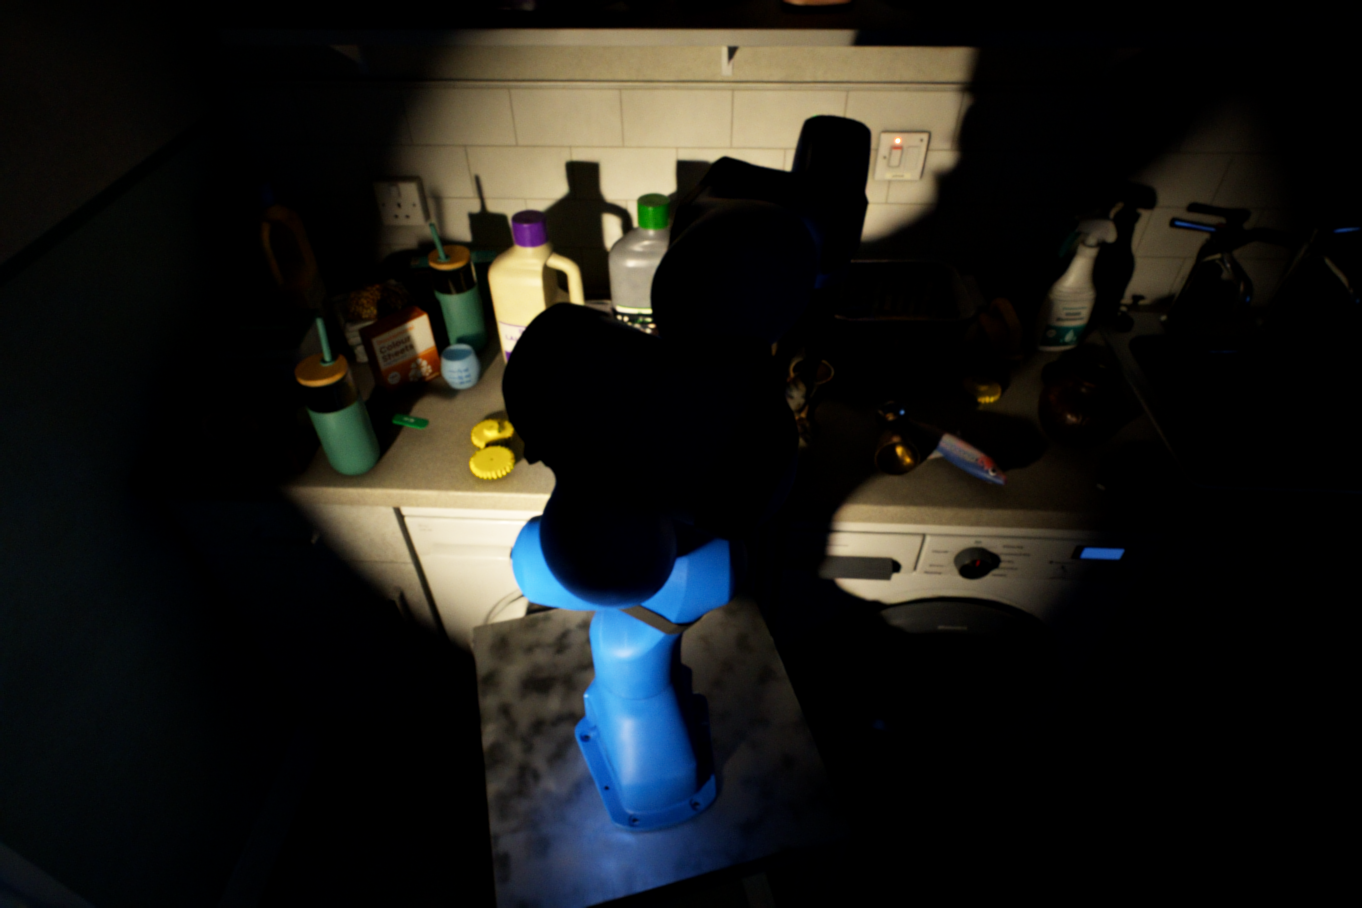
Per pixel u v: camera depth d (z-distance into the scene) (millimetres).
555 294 1389
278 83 1410
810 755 1047
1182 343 1522
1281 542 1226
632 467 516
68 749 1163
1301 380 1552
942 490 1221
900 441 1202
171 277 1350
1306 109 1340
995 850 1705
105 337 1209
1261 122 1359
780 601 1401
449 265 1365
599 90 1387
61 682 1147
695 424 503
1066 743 1674
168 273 1342
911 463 1243
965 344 1506
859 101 1374
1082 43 1090
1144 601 1342
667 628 850
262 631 1564
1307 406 1562
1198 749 1659
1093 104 1355
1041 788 1802
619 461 518
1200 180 1432
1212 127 1369
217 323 1477
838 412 1363
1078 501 1200
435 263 1368
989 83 1345
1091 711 1584
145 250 1287
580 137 1445
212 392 1428
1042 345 1475
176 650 1391
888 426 1268
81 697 1184
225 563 1421
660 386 508
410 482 1250
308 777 1838
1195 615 1359
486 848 1722
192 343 1409
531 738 1070
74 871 1181
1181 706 1553
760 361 531
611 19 1150
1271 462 1602
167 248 1338
